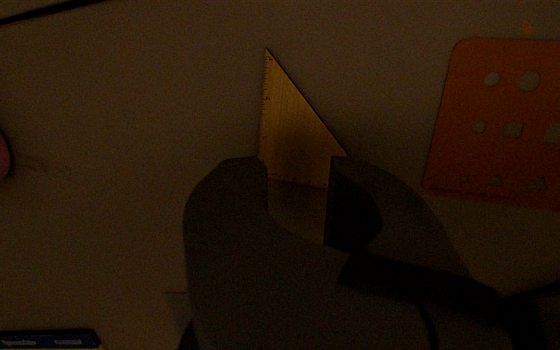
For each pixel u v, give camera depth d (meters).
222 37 0.208
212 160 0.245
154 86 0.232
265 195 0.138
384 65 0.194
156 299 0.320
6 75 0.256
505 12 0.171
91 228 0.302
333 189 0.147
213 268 0.084
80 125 0.259
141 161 0.260
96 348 0.363
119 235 0.297
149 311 0.330
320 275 0.082
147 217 0.281
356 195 0.127
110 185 0.276
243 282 0.080
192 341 0.080
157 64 0.225
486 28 0.176
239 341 0.067
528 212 0.209
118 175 0.270
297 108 0.212
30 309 0.375
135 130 0.250
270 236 0.095
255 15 0.199
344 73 0.201
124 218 0.288
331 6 0.188
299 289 0.079
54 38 0.234
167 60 0.222
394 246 0.092
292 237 0.095
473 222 0.220
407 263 0.084
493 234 0.220
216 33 0.208
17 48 0.244
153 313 0.330
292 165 0.229
